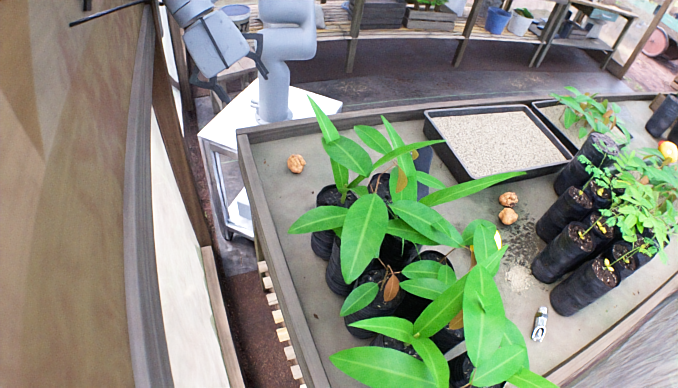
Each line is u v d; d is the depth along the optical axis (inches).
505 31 113.83
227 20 22.49
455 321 14.84
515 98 40.90
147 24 21.21
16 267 4.50
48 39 6.71
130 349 8.82
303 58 37.24
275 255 23.31
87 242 7.83
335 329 22.12
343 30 92.37
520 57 127.56
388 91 95.26
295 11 34.69
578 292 21.93
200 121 78.51
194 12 21.24
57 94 7.17
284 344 50.30
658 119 43.54
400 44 116.09
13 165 4.92
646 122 46.30
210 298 47.09
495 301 12.58
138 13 20.32
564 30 119.73
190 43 22.60
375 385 11.97
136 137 14.19
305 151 31.75
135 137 14.13
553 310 24.53
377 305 17.96
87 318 6.72
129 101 15.49
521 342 14.43
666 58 193.71
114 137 12.08
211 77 24.17
